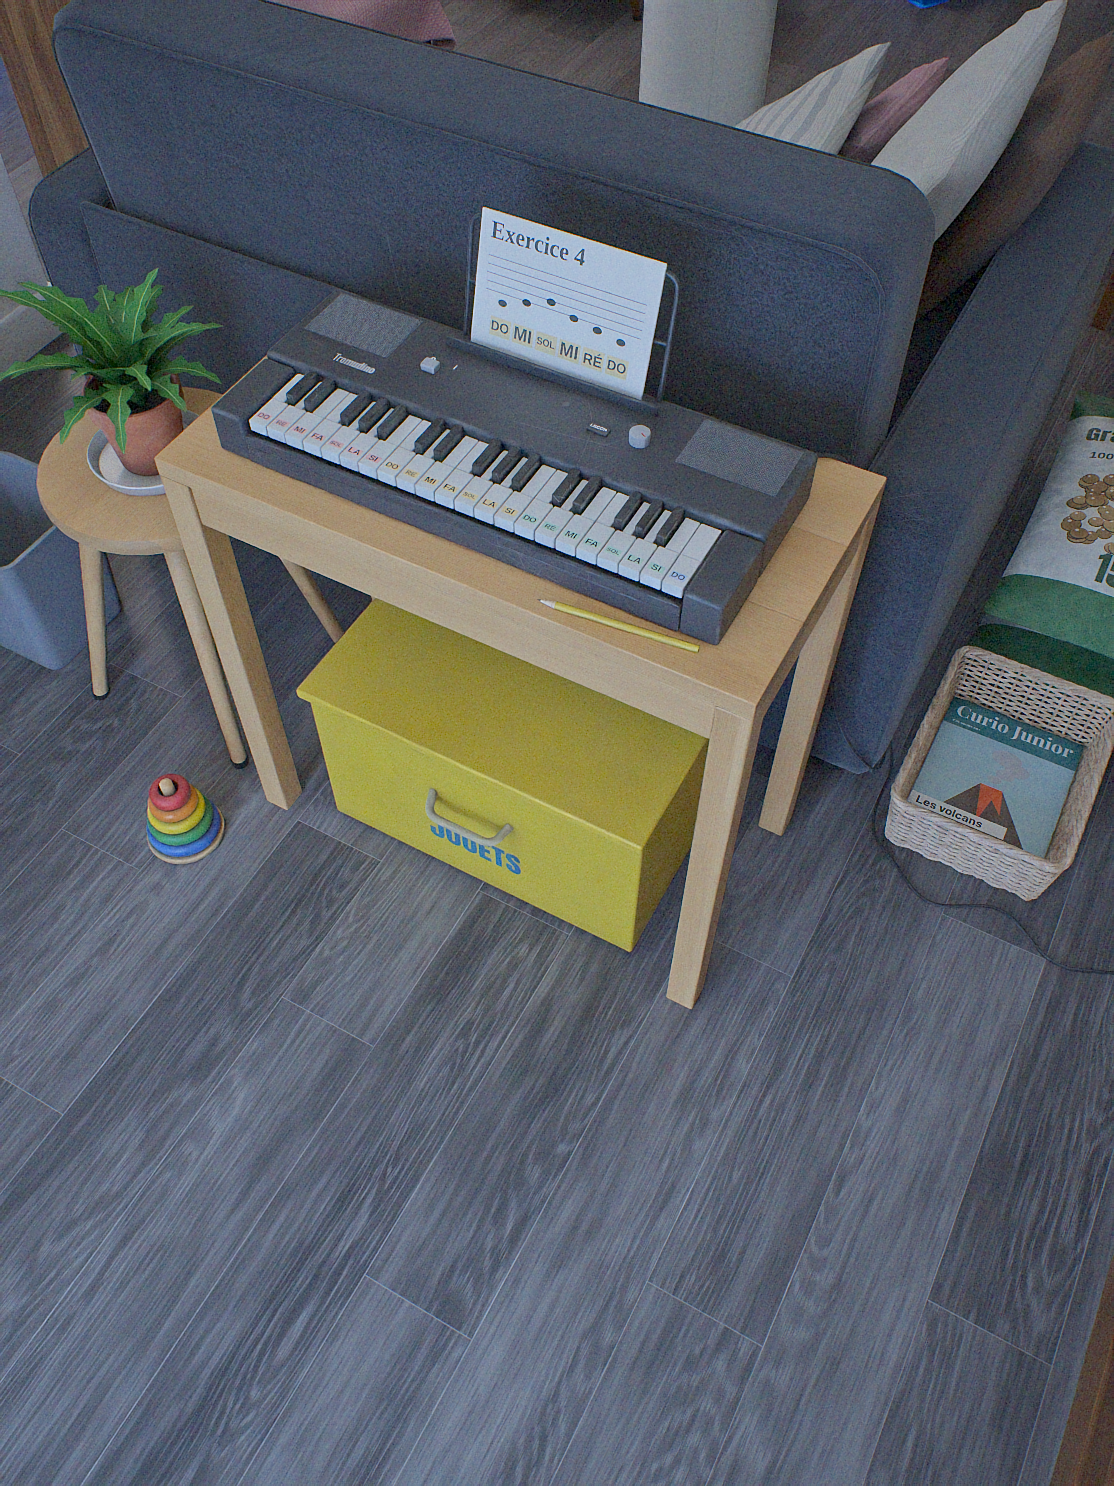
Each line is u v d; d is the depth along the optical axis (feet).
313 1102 5.414
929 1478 4.585
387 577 4.374
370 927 5.913
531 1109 5.397
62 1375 4.783
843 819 6.273
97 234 5.958
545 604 4.114
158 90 5.161
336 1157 5.274
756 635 4.035
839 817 6.280
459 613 4.317
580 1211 5.145
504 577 4.185
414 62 4.856
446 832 5.823
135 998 5.699
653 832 5.034
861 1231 5.100
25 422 8.052
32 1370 4.793
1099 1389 4.498
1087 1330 4.881
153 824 5.973
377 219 5.108
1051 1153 5.288
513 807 5.332
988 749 6.421
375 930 5.904
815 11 11.434
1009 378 5.220
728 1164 5.259
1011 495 7.661
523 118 4.636
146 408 5.353
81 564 5.984
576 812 5.055
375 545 4.273
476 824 5.617
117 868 6.101
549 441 4.252
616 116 4.615
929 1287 4.973
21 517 6.916
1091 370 8.377
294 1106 5.404
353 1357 4.821
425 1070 5.499
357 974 5.770
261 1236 5.085
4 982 5.745
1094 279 6.099
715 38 9.184
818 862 6.126
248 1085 5.458
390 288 5.399
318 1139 5.319
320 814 6.287
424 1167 5.250
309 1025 5.623
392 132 4.758
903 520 4.861
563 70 10.781
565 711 5.358
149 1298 4.946
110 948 5.847
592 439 4.259
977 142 4.937
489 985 5.739
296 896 6.011
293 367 4.525
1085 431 6.943
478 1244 5.068
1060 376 6.888
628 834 4.994
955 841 5.895
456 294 5.225
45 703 6.702
